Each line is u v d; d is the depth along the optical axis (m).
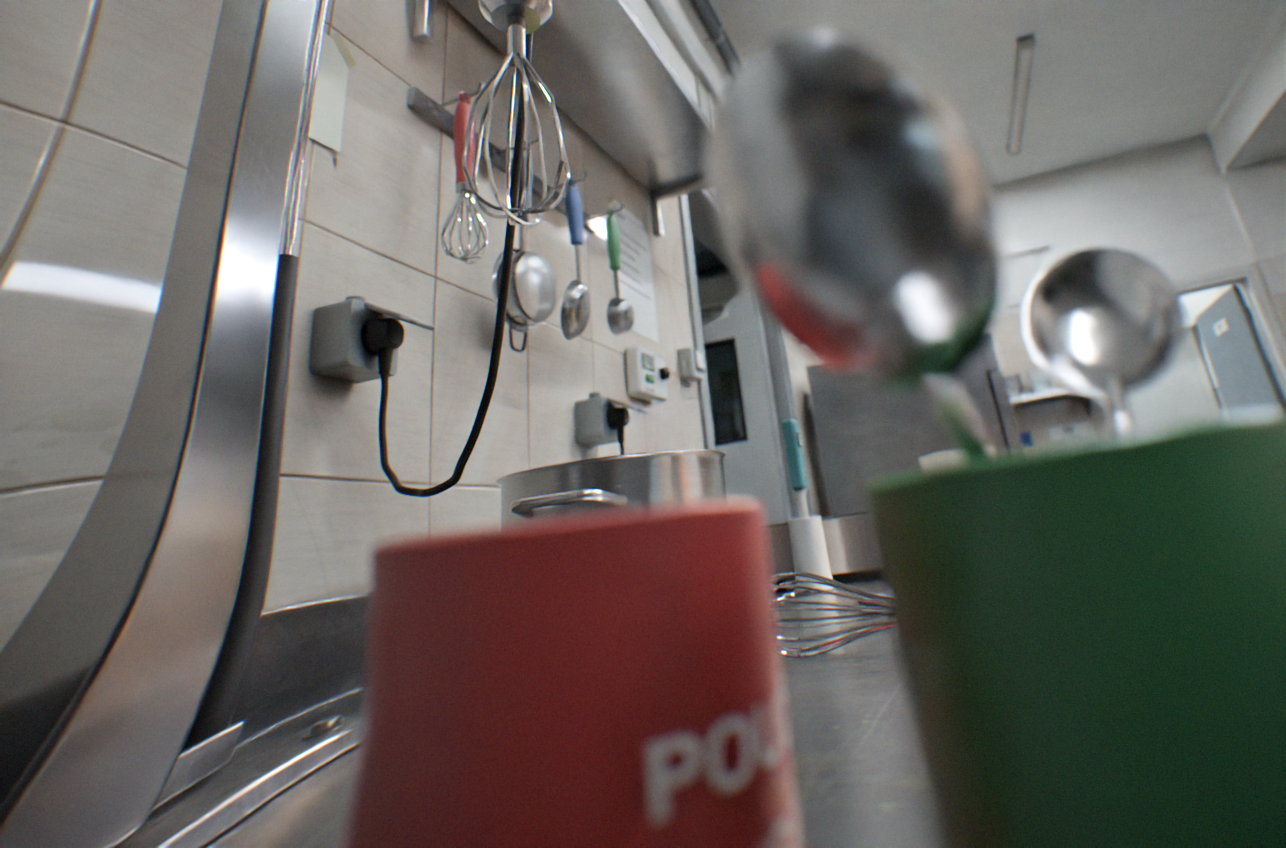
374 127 0.880
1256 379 4.627
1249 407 4.834
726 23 3.214
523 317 0.980
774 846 0.111
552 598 0.108
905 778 0.251
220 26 0.537
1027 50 3.601
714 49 3.061
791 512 2.682
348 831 0.110
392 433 0.790
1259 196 4.654
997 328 4.928
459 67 1.099
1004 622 0.103
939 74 3.827
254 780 0.376
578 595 0.108
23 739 0.359
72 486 0.505
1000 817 0.100
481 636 0.106
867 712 0.344
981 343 0.110
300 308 0.708
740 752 0.112
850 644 0.544
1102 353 0.197
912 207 0.099
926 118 0.101
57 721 0.358
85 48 0.575
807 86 0.100
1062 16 3.490
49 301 0.512
